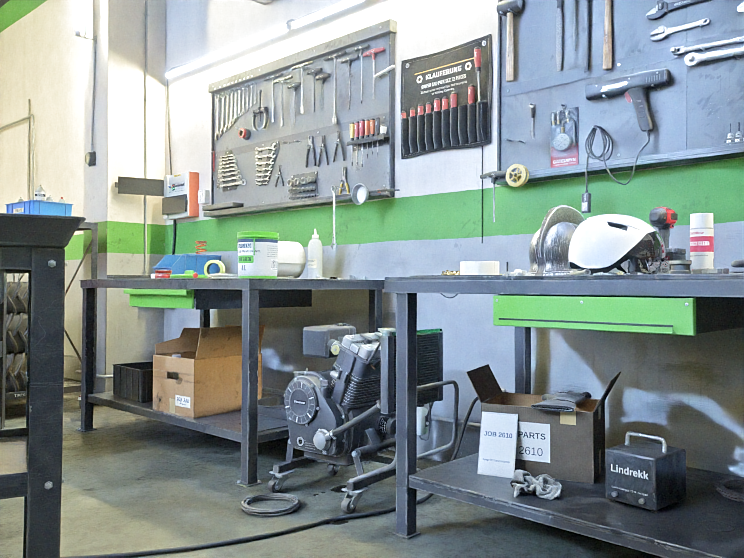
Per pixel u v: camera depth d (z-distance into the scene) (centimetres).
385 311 342.1
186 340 355.0
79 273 587.6
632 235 200.8
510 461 219.6
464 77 309.1
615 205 261.0
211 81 452.4
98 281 370.9
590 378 267.0
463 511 246.9
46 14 641.5
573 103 271.2
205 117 456.9
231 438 288.8
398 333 224.3
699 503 195.0
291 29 396.0
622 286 170.1
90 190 478.9
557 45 274.7
